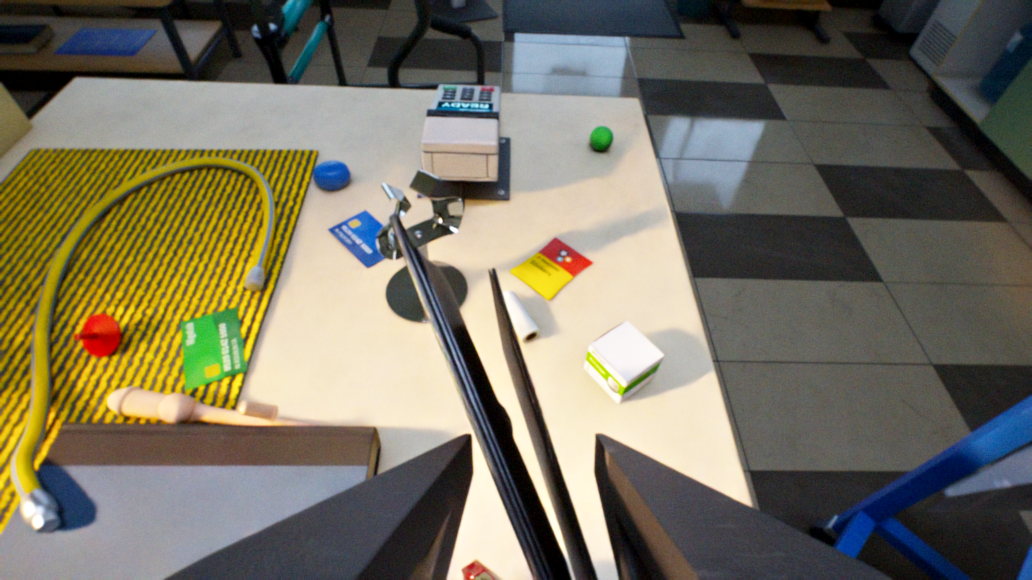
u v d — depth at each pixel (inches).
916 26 108.81
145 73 87.76
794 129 86.28
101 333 19.41
